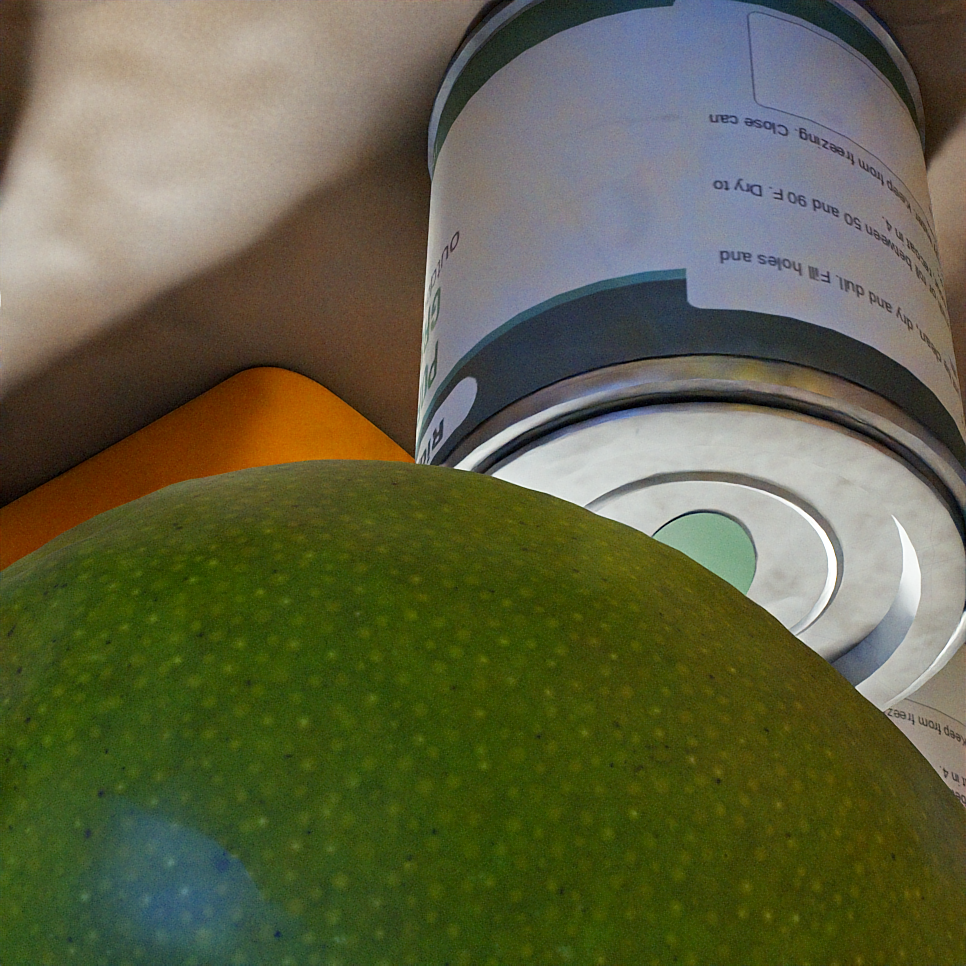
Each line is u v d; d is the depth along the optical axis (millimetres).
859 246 343
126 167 420
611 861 97
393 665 100
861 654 359
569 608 104
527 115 366
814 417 318
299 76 404
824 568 347
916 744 457
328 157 417
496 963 94
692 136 349
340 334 449
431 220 389
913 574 343
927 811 110
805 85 363
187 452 451
